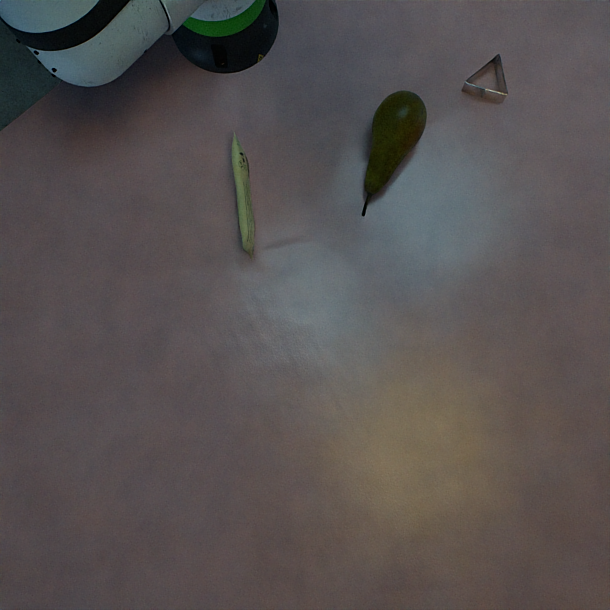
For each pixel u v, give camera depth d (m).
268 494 0.750
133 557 0.740
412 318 0.787
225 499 0.750
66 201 0.823
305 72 0.853
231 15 0.758
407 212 0.814
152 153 0.834
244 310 0.792
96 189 0.826
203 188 0.824
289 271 0.801
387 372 0.775
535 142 0.828
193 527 0.745
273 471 0.755
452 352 0.778
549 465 0.752
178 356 0.783
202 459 0.759
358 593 0.729
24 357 0.786
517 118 0.835
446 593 0.728
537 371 0.772
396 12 0.866
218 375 0.777
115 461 0.760
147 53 0.861
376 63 0.853
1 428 0.770
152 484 0.754
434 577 0.731
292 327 0.787
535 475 0.750
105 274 0.804
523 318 0.785
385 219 0.812
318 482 0.751
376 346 0.781
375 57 0.855
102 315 0.794
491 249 0.802
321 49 0.859
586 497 0.745
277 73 0.853
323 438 0.761
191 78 0.853
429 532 0.740
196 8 0.696
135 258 0.808
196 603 0.730
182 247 0.809
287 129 0.838
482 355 0.777
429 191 0.818
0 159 0.835
